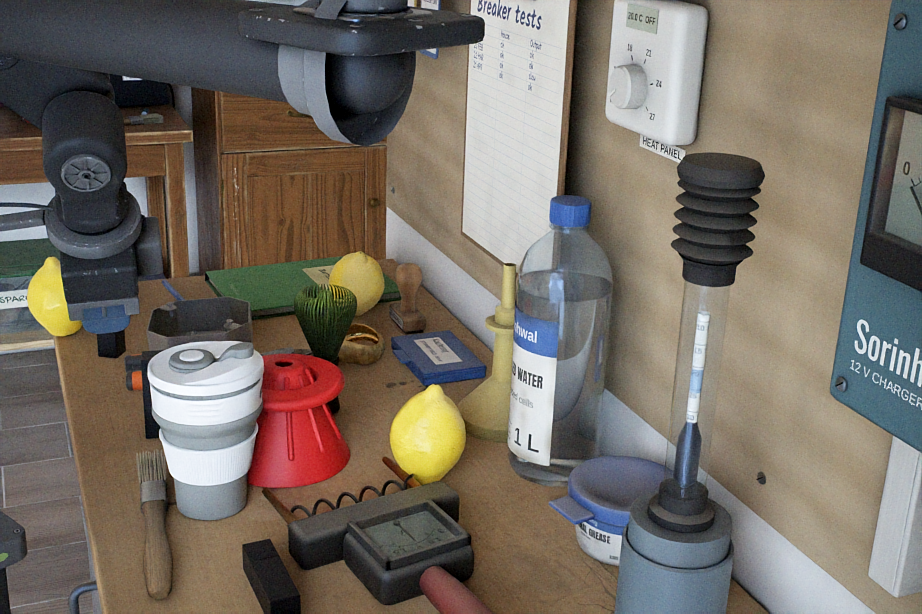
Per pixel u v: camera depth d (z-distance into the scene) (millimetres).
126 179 3294
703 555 702
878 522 664
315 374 1007
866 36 669
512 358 981
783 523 789
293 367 979
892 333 504
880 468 694
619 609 742
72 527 2479
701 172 633
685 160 647
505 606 821
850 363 531
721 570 709
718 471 858
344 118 381
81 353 1215
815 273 732
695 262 654
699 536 705
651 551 708
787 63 738
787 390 771
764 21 755
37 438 2854
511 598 830
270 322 1319
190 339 1119
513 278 1048
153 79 410
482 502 957
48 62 436
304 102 369
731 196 632
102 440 1033
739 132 793
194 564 855
